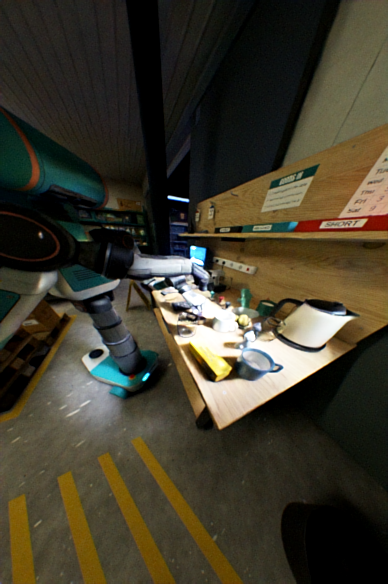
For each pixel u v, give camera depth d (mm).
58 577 439
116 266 154
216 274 853
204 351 379
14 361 936
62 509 547
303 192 533
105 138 2104
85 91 1189
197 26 788
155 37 711
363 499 609
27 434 741
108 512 547
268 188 648
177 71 1007
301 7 469
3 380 872
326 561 483
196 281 289
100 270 158
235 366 379
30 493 576
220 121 881
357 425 672
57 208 316
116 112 1375
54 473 627
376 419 604
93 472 636
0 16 795
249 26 616
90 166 321
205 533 518
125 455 690
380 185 377
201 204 1187
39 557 465
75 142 2240
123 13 758
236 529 529
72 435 748
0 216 97
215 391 327
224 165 940
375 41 402
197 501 581
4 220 98
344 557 491
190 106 1086
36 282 127
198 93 975
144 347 1368
